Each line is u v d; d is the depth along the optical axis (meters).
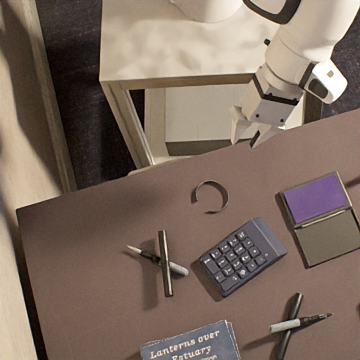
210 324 1.393
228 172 1.484
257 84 1.273
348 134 1.485
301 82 1.213
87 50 2.640
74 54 2.640
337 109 2.479
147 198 1.483
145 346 1.365
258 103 1.267
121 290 1.430
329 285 1.395
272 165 1.480
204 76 1.715
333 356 1.352
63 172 2.346
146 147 2.132
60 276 1.450
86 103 2.573
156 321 1.405
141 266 1.441
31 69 2.364
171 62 1.727
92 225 1.476
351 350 1.352
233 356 1.342
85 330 1.411
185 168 1.495
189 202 1.472
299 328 1.375
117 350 1.394
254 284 1.409
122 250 1.455
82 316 1.421
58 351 1.403
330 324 1.371
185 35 1.746
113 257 1.452
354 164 1.465
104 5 1.794
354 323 1.367
